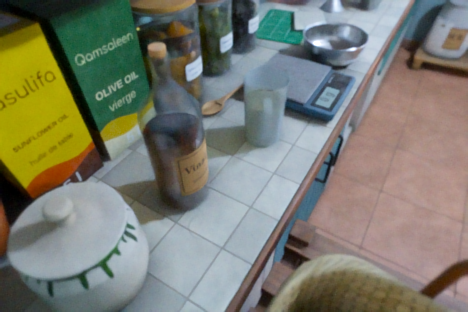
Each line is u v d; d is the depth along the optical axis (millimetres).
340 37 989
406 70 2578
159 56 395
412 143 1978
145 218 571
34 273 339
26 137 487
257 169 651
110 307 412
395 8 1227
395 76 2518
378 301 338
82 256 351
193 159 494
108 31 537
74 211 380
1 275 500
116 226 378
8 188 584
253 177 636
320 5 1260
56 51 502
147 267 469
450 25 2320
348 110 785
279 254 1057
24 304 469
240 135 725
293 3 1278
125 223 384
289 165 658
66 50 489
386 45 1021
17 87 449
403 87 2409
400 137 2019
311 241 558
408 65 2632
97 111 586
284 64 867
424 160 1874
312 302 365
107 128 625
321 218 1602
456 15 2270
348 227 1563
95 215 385
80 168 608
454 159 1878
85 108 577
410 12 2340
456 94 2336
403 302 318
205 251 525
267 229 553
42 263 346
